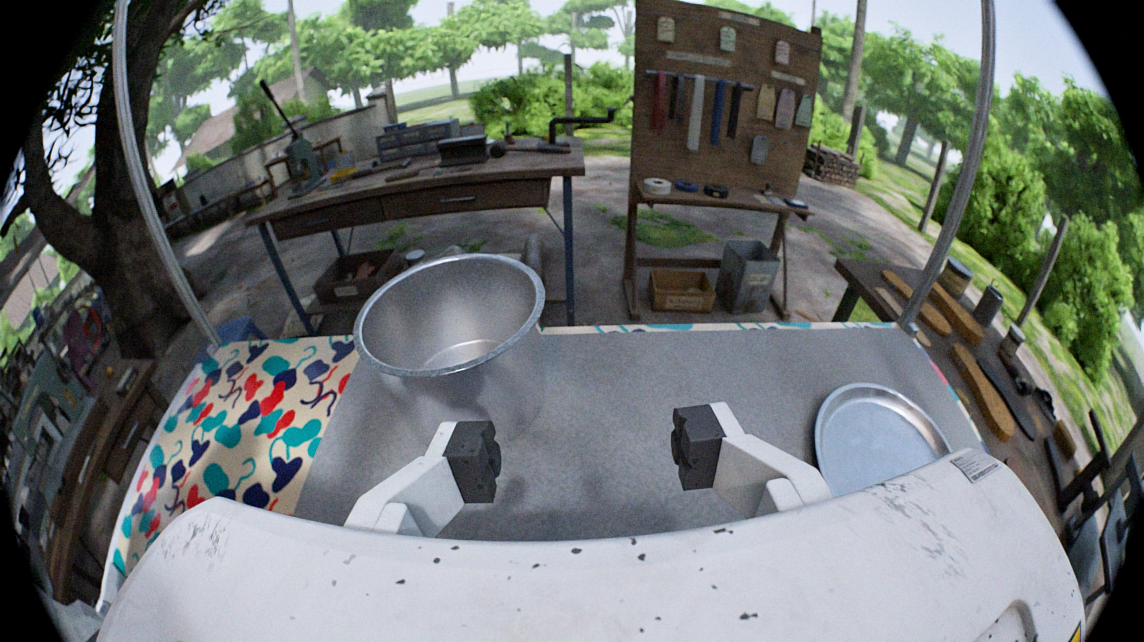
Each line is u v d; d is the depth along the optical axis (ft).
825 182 13.969
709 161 4.984
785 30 3.364
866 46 21.565
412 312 1.184
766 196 5.050
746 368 1.285
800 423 1.084
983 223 9.452
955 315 1.786
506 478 0.987
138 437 1.591
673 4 3.350
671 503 0.918
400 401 0.907
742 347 1.370
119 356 5.475
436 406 0.874
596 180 11.592
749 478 0.245
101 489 2.346
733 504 0.267
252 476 0.920
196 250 11.315
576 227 8.655
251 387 1.235
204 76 31.252
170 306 5.929
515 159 3.947
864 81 34.521
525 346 0.932
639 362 1.321
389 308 1.081
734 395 1.191
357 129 13.948
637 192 5.389
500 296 1.248
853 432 1.022
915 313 1.383
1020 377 1.265
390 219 3.981
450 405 0.876
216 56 27.638
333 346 1.432
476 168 3.733
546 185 3.812
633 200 5.484
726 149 4.826
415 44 42.547
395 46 41.257
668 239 8.164
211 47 26.921
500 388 0.917
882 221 10.729
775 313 6.062
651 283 6.196
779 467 0.220
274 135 17.932
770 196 5.071
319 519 0.841
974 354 1.574
